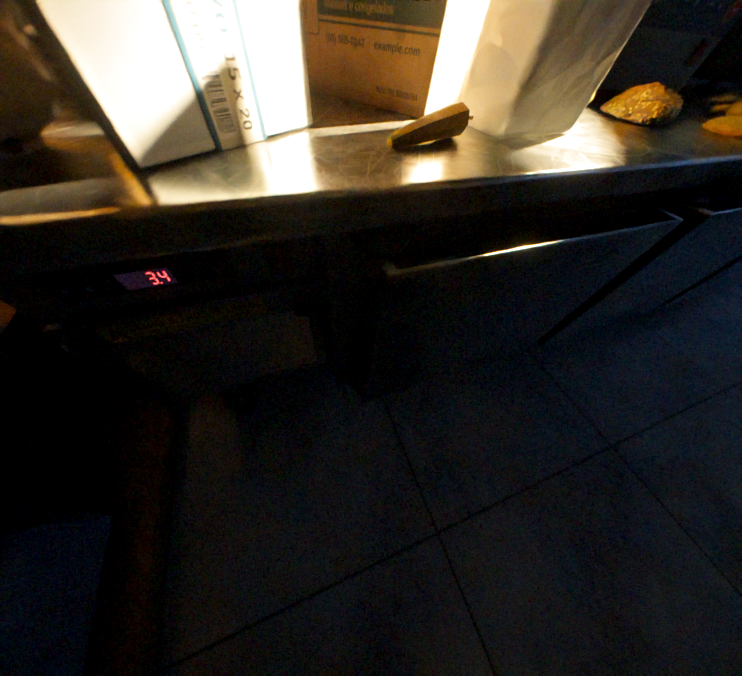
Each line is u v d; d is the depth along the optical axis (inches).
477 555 23.21
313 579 21.54
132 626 16.62
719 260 21.62
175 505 24.03
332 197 7.65
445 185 8.65
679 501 27.02
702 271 22.71
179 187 7.06
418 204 8.87
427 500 25.59
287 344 18.60
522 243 12.33
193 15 6.63
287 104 9.86
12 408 24.24
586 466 28.59
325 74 14.87
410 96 13.11
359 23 12.38
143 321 12.48
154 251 7.18
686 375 37.34
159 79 6.76
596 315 22.81
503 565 22.89
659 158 11.83
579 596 21.96
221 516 23.74
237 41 7.62
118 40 5.91
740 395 35.80
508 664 19.36
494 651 19.72
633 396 34.58
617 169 10.86
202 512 23.84
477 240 11.11
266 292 13.64
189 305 12.67
